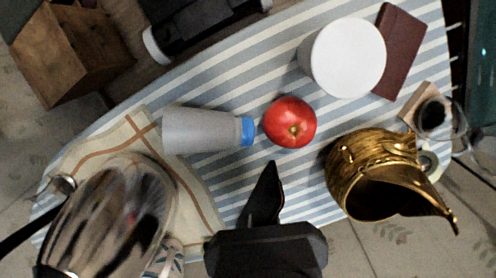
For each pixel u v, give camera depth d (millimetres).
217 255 183
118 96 1163
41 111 736
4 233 463
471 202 288
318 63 141
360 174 198
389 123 266
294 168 308
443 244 270
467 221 270
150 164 290
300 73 248
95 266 162
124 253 189
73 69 662
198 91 266
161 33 777
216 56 245
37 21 580
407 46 208
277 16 221
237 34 234
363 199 277
